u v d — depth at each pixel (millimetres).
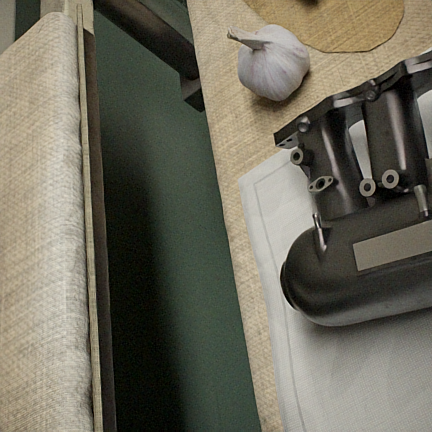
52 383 329
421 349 402
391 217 365
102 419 325
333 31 544
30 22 704
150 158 771
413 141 408
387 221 366
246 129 567
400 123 414
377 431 401
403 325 415
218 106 600
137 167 741
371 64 508
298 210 499
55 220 380
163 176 775
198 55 649
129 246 666
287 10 588
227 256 805
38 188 401
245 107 577
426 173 399
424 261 347
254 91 537
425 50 481
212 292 744
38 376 337
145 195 729
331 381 431
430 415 385
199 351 677
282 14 590
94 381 334
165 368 625
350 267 375
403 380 402
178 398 620
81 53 460
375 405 407
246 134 564
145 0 950
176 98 888
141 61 859
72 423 317
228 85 602
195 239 767
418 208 355
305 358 449
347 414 416
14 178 423
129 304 626
